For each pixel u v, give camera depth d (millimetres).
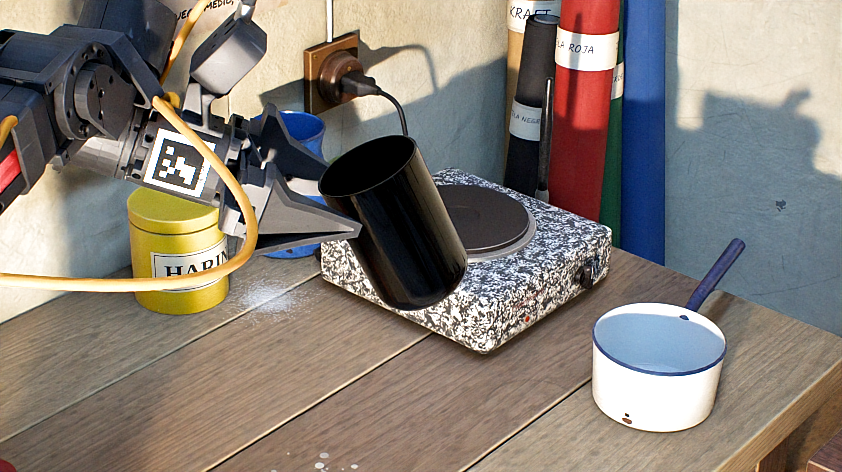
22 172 851
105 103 906
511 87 2101
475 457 1386
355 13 1858
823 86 2036
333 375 1501
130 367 1507
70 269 1630
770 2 2044
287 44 1781
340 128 1909
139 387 1476
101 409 1442
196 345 1545
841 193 2077
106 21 960
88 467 1361
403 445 1400
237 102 1747
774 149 2123
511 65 2090
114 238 1666
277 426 1425
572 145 1925
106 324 1578
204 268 1581
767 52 2075
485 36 2090
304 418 1435
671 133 2232
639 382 1398
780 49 2060
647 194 2100
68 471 1356
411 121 2021
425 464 1375
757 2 2057
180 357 1525
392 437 1411
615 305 1633
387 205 981
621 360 1518
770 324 1605
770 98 2098
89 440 1397
